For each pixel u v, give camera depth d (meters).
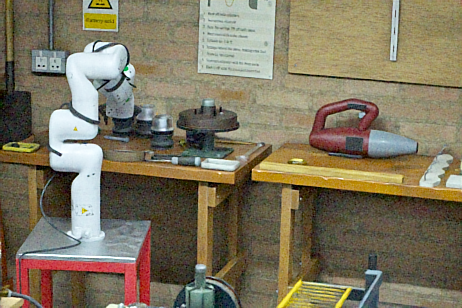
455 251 4.702
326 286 2.912
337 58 4.595
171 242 5.018
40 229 4.191
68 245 4.030
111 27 4.818
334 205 4.784
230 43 4.705
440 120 4.574
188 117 4.424
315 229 4.833
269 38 4.657
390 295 4.825
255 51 4.687
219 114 4.478
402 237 4.746
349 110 4.659
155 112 4.742
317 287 2.941
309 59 4.626
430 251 4.730
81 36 4.873
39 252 3.950
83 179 4.023
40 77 4.972
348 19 4.541
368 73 4.579
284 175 4.305
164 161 4.367
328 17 4.560
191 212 4.958
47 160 4.451
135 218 5.032
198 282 2.999
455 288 4.744
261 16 4.641
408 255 4.760
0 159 4.504
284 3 4.611
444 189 4.162
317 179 4.276
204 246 4.404
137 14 4.781
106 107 4.513
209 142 4.506
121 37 4.828
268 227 4.885
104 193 5.039
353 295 2.922
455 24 4.438
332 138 4.528
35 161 4.466
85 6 4.823
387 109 4.618
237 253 4.804
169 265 5.052
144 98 4.874
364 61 4.570
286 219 4.376
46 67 4.906
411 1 4.458
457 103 4.540
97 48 4.062
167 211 4.986
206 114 4.464
